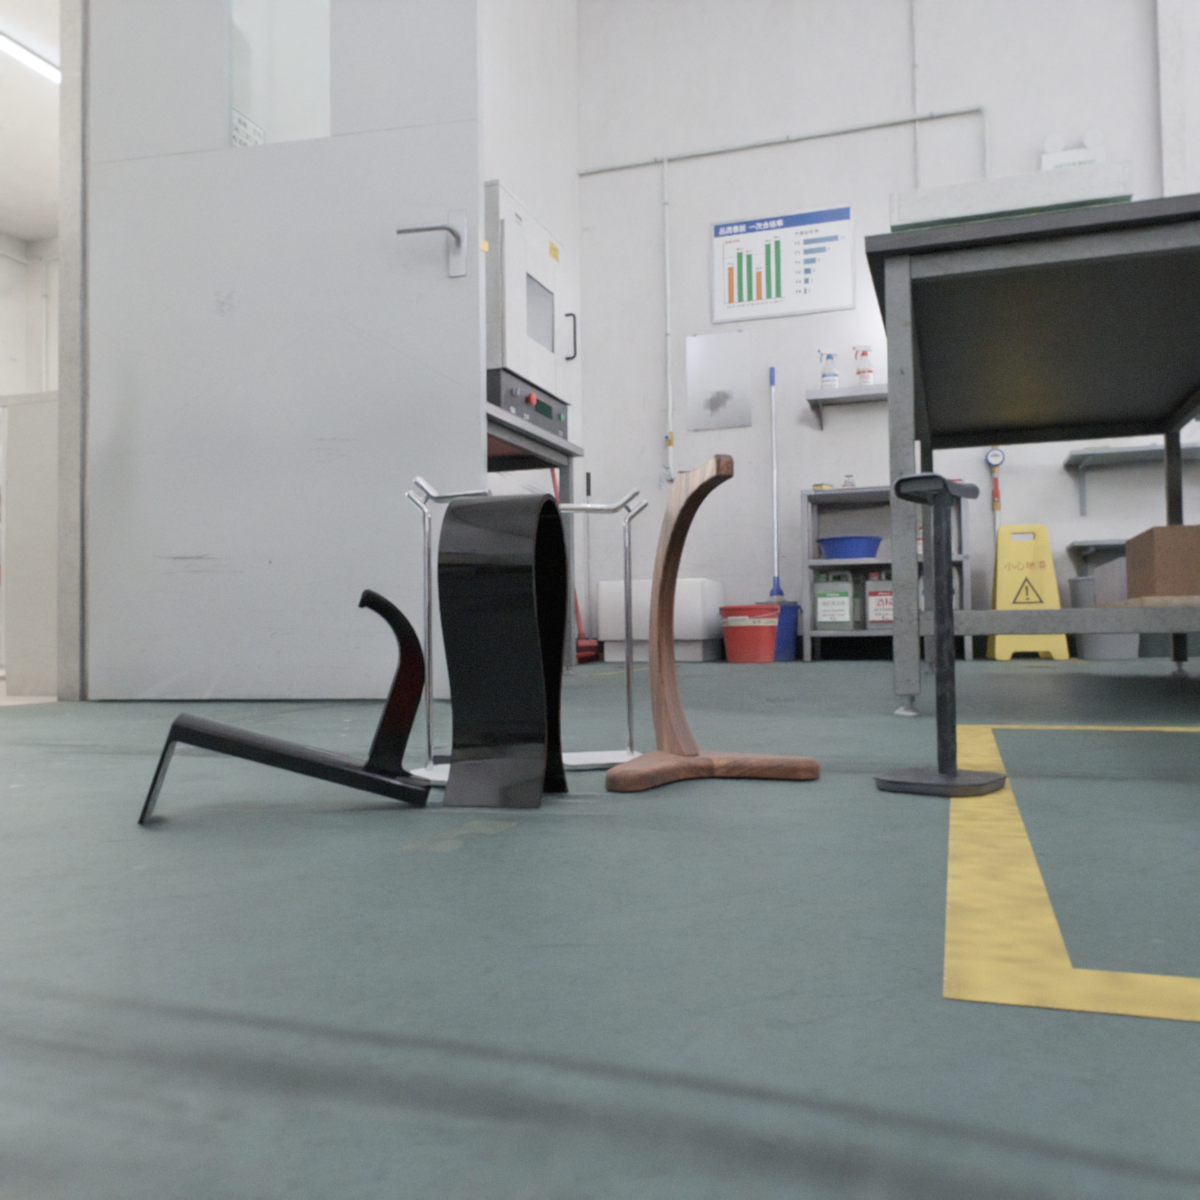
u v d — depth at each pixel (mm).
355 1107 313
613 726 1588
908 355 1696
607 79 5696
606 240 5672
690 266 5519
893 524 1697
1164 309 2021
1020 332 2164
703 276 5495
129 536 2381
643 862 642
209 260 2362
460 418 2232
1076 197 1614
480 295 2237
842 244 5265
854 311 5243
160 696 2353
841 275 5262
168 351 2375
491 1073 336
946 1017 379
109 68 2429
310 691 2281
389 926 508
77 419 2470
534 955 459
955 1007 388
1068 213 1599
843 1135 291
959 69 5115
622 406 5617
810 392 5136
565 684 2947
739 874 606
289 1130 299
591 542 5651
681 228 5540
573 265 5621
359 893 574
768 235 5385
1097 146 4863
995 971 427
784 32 5395
